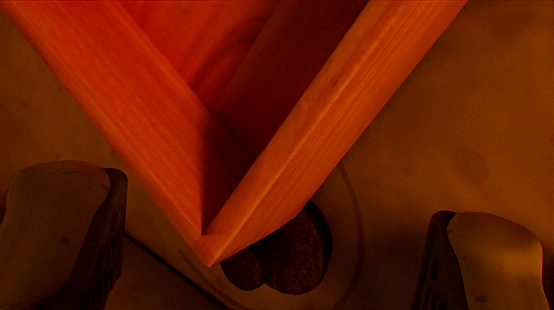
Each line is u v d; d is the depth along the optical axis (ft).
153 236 1.861
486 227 0.471
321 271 1.585
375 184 1.520
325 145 1.360
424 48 1.305
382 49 1.191
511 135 1.356
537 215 1.380
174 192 1.477
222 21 1.499
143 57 1.584
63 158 1.926
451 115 1.398
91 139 1.858
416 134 1.443
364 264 1.593
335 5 1.362
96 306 0.456
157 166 1.489
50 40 1.533
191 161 1.517
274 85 1.478
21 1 1.550
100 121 1.512
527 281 0.452
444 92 1.390
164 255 1.864
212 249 1.453
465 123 1.390
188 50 1.563
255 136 1.536
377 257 1.572
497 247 0.460
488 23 1.313
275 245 1.588
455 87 1.377
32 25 1.536
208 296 1.822
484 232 0.468
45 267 0.415
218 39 1.516
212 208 1.488
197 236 1.463
